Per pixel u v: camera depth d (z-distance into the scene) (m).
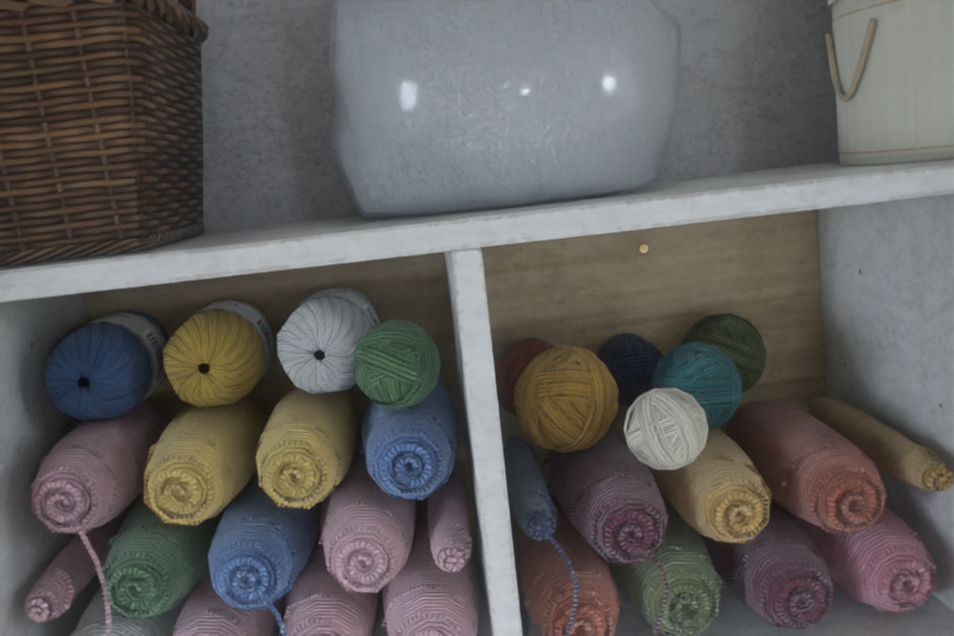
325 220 0.817
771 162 0.872
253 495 0.712
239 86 0.841
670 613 0.686
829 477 0.665
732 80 0.860
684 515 0.698
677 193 0.617
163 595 0.660
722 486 0.664
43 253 0.625
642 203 0.599
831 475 0.665
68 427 0.782
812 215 0.872
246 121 0.846
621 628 0.741
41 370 0.742
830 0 0.744
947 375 0.679
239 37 0.835
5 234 0.623
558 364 0.707
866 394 0.812
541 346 0.813
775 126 0.867
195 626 0.675
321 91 0.845
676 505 0.711
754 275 0.878
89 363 0.689
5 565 0.647
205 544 0.713
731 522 0.659
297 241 0.593
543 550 0.731
